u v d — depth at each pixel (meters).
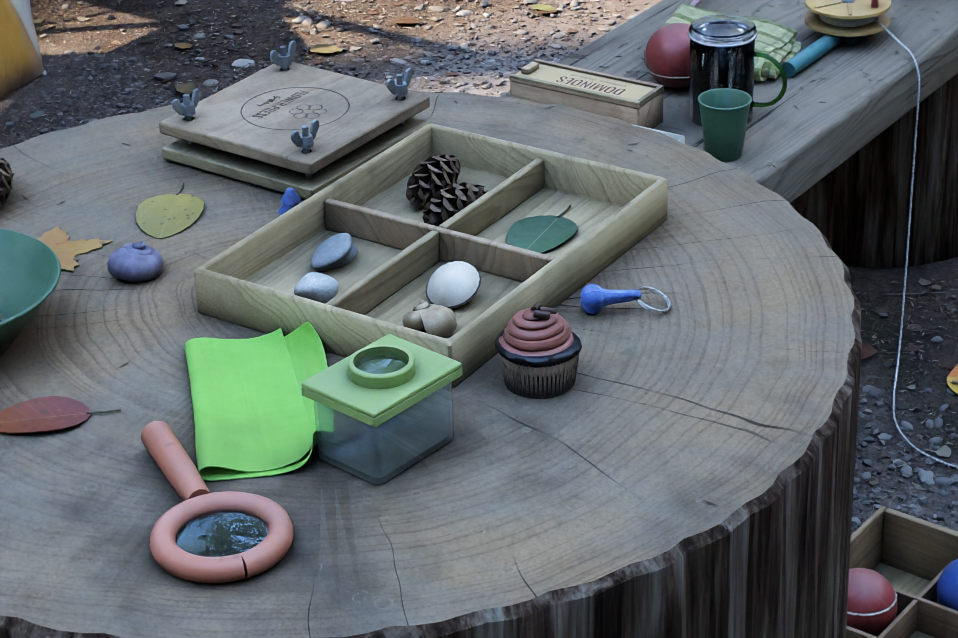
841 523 1.743
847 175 3.402
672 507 1.547
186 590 1.477
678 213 1.955
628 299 1.792
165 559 1.485
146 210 1.986
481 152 2.019
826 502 1.667
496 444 1.627
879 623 2.568
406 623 1.439
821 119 2.847
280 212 1.954
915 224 3.428
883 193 3.399
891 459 2.982
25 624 1.454
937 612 2.597
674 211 1.959
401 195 1.990
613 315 1.794
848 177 3.402
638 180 1.936
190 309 1.825
